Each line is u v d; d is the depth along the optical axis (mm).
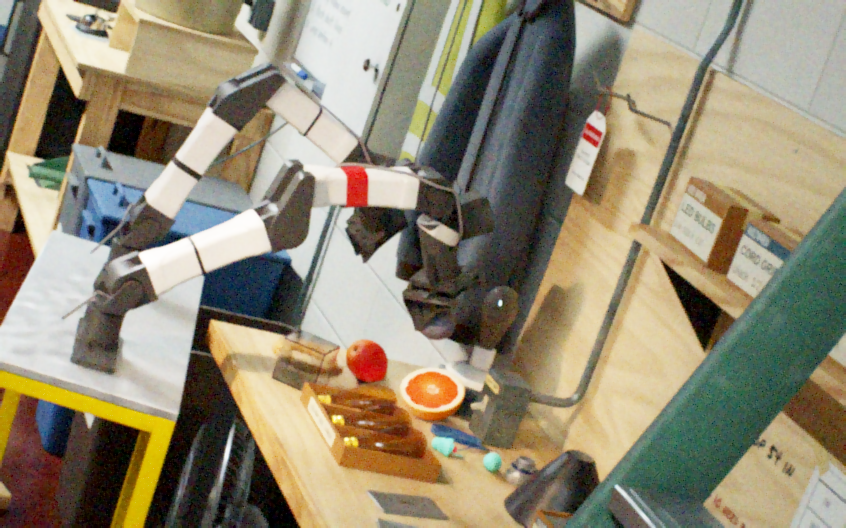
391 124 4041
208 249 2748
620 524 1394
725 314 2718
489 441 2999
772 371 1380
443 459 2863
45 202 5773
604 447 2970
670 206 2946
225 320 4383
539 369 3254
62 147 6332
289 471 2609
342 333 4293
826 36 2659
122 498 3406
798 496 2437
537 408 3226
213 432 3167
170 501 4147
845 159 2512
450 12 3820
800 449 2458
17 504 4250
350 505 2550
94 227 4503
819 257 1352
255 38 5603
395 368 3242
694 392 1372
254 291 4596
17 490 4324
